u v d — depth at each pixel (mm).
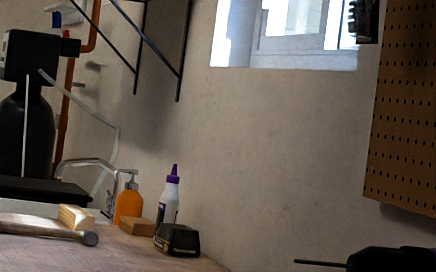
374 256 1111
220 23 2793
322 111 2017
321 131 2009
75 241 2522
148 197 3239
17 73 4149
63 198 3719
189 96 2944
